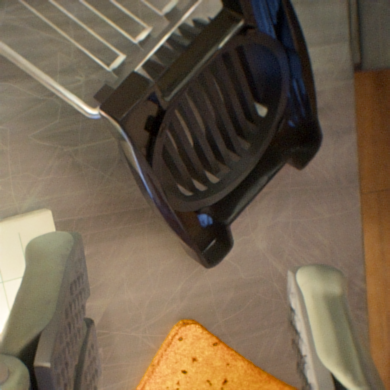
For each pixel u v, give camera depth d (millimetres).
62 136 326
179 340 349
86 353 213
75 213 332
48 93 322
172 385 351
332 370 179
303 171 360
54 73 321
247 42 290
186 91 301
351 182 368
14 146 321
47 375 172
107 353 346
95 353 226
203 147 319
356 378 177
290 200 360
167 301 350
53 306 185
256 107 349
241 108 331
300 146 353
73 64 323
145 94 259
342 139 363
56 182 328
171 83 271
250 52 307
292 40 296
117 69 275
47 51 319
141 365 351
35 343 178
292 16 288
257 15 288
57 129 325
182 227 312
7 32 314
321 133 344
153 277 347
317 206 365
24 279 195
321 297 198
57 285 190
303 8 348
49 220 321
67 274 194
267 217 358
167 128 286
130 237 341
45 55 319
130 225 340
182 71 271
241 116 324
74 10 320
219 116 317
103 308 342
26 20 315
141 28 329
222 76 303
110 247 339
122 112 259
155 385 349
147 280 346
